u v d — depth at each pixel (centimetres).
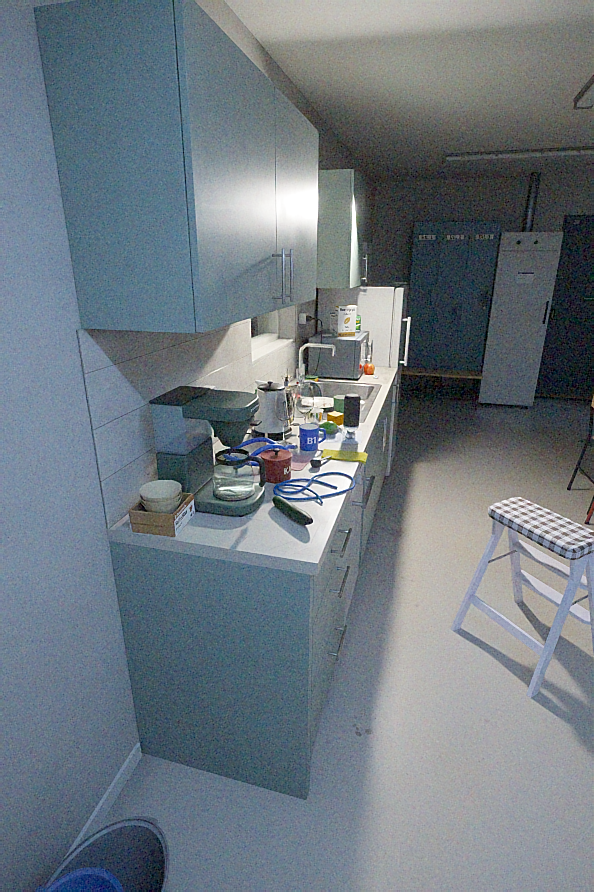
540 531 188.8
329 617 165.4
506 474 395.9
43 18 99.3
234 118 118.5
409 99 285.2
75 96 102.8
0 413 101.2
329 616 165.2
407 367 595.9
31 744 119.3
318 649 150.1
